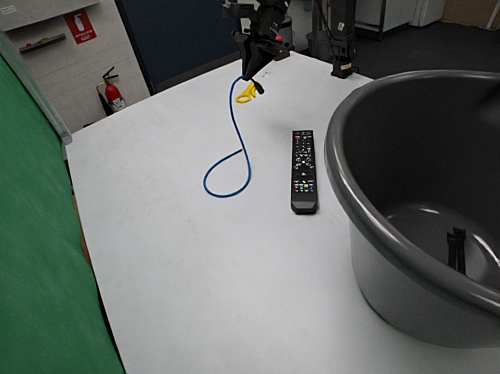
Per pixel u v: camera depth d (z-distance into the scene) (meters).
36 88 0.712
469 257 0.392
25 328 0.224
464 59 2.495
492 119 0.343
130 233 0.530
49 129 0.767
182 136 0.745
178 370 0.347
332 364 0.329
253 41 0.534
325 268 0.427
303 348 0.348
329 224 0.484
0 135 0.394
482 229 0.406
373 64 2.600
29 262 0.299
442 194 0.439
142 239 0.516
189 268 0.460
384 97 0.346
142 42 2.048
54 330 0.263
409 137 0.396
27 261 0.296
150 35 2.055
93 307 0.402
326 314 0.376
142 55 2.103
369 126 0.355
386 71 2.464
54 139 0.769
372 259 0.264
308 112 0.744
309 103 0.777
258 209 0.531
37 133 0.603
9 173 0.375
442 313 0.215
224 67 1.051
